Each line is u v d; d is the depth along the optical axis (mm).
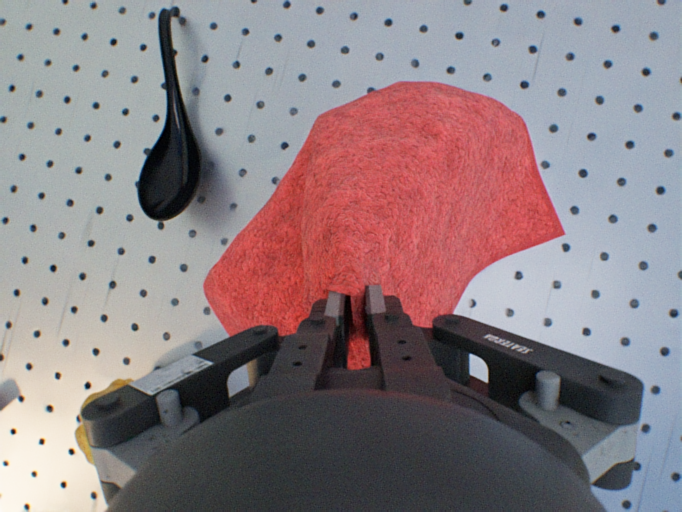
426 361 96
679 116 277
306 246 208
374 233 192
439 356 128
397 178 206
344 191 199
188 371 110
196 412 105
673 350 270
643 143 277
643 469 269
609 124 280
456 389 95
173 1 316
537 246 281
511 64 288
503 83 288
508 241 277
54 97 323
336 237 184
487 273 284
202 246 306
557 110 284
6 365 318
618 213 277
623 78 280
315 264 197
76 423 310
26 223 321
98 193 316
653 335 271
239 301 265
